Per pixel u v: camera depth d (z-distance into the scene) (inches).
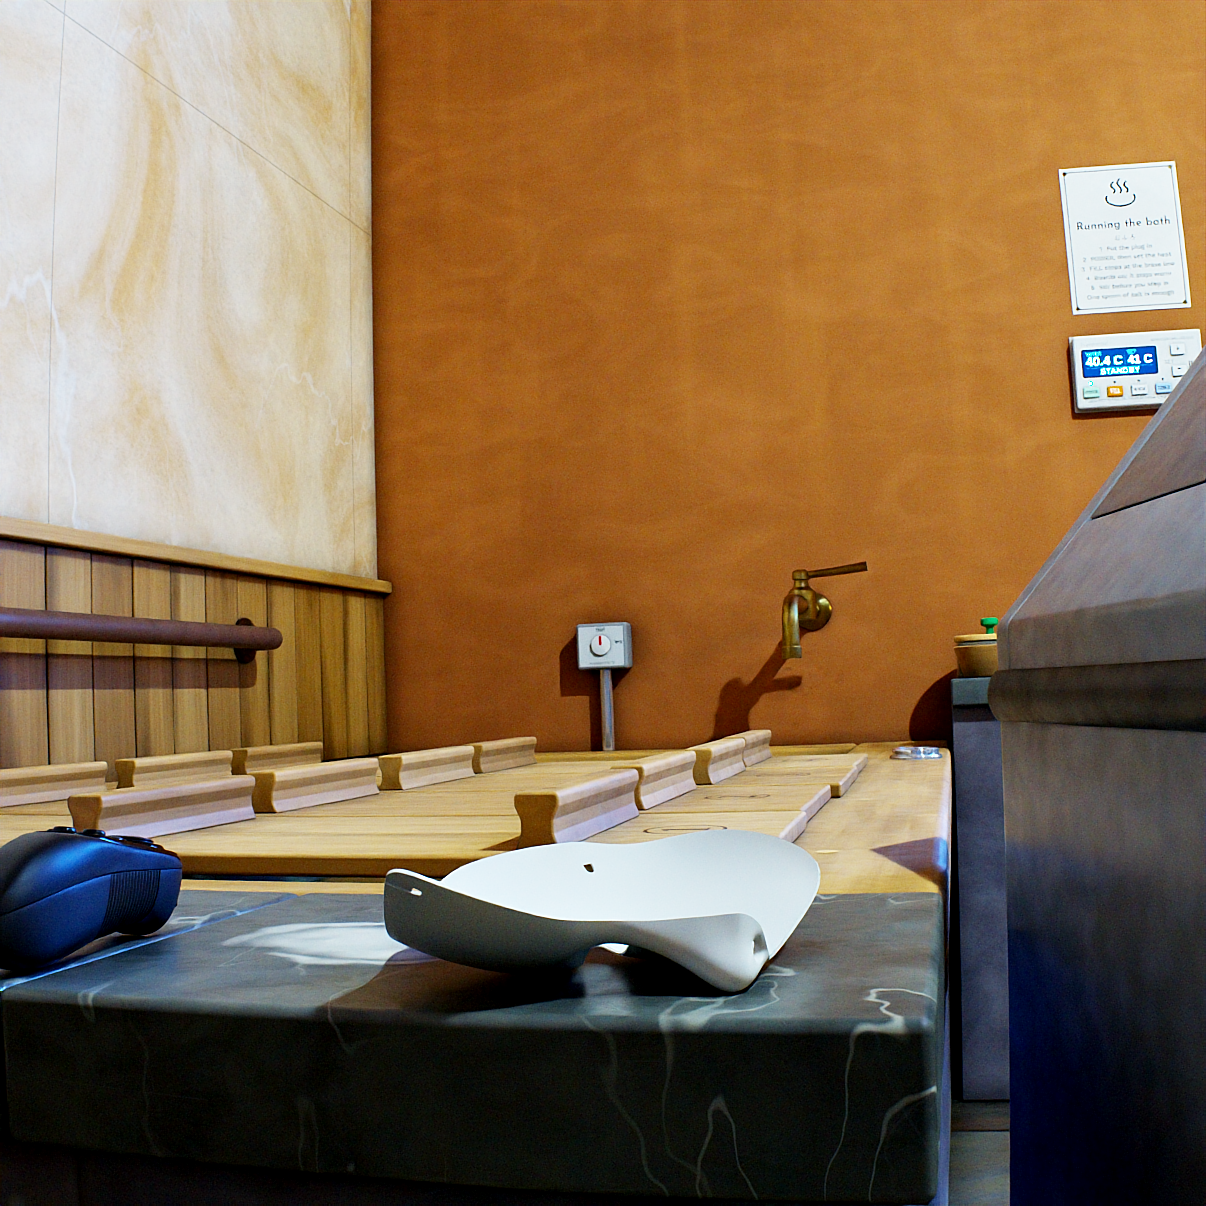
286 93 89.91
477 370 100.72
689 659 95.81
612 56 99.49
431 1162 17.55
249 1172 18.69
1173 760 22.52
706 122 97.48
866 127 94.63
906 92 94.04
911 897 25.56
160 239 74.24
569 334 99.15
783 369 95.23
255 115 85.52
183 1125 18.46
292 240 90.30
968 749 78.38
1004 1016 77.01
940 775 57.23
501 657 99.13
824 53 95.61
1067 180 90.97
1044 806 29.00
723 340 96.37
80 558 65.32
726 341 96.32
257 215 85.54
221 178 81.09
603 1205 17.44
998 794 77.82
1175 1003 22.40
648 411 97.43
